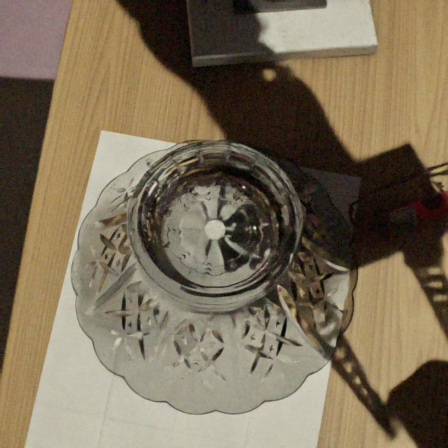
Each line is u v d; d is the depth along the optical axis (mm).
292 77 842
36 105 1664
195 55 829
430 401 757
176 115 830
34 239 795
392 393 759
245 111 832
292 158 819
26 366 763
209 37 834
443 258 793
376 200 808
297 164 817
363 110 833
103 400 755
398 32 857
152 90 837
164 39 852
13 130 1650
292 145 822
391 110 833
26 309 777
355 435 748
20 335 770
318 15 842
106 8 862
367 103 835
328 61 847
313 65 846
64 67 843
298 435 748
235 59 836
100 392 757
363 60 848
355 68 845
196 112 831
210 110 832
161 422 750
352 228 800
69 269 787
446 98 838
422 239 798
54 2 1727
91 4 863
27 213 1604
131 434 747
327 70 844
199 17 840
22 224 1598
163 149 820
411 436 748
